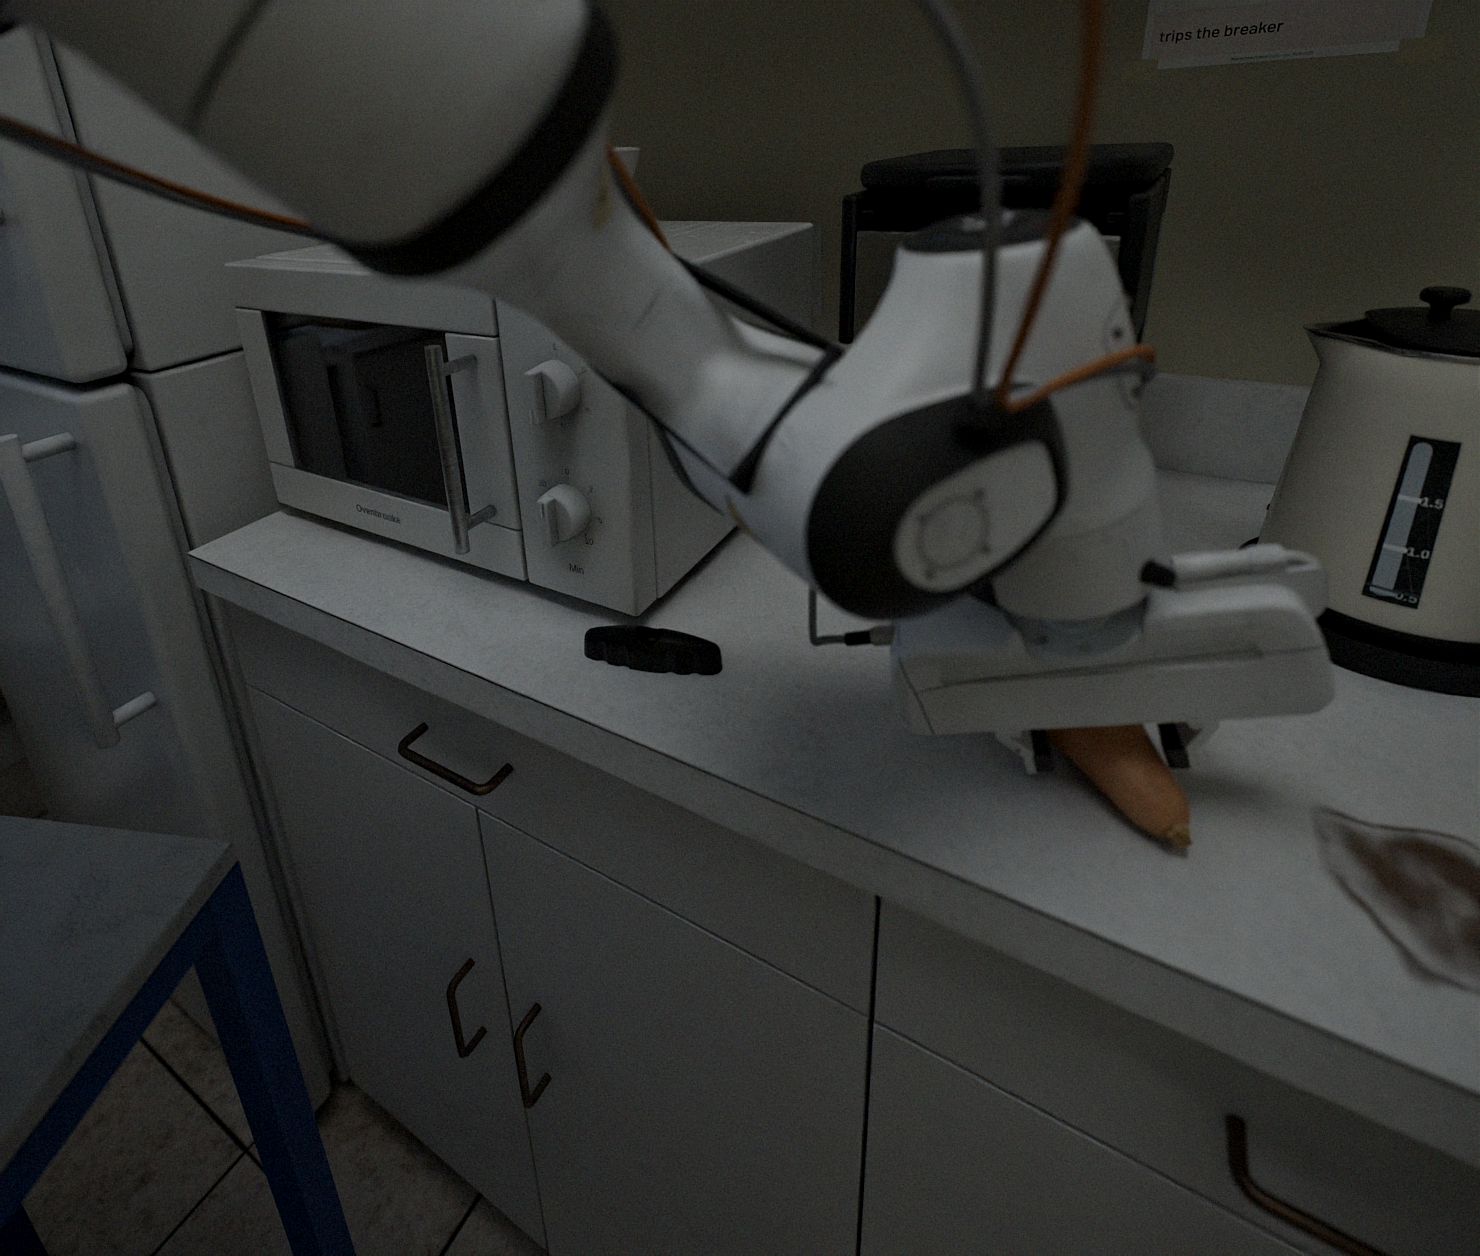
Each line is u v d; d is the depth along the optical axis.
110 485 0.754
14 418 0.821
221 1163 1.065
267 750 0.871
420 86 0.187
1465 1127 0.310
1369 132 0.688
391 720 0.704
